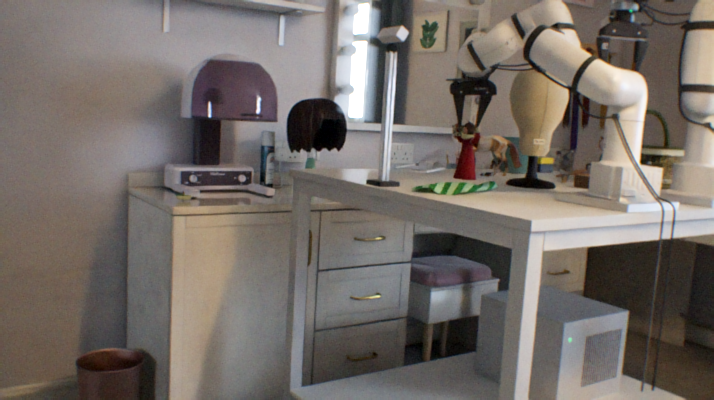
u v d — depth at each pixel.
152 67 2.342
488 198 1.517
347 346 2.377
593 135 3.713
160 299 2.071
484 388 2.110
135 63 2.308
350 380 2.112
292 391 2.004
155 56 2.342
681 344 3.352
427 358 2.657
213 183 2.337
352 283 2.351
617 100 1.425
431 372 2.217
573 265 3.012
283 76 2.625
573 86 1.460
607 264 3.702
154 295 2.121
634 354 3.206
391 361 2.499
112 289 2.371
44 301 2.250
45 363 2.279
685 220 1.514
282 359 2.236
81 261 2.300
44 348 2.271
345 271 2.324
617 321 2.082
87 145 2.259
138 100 2.331
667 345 3.367
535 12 1.622
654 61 3.592
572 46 1.464
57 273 2.261
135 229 2.280
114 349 2.193
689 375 2.966
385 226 2.396
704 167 1.654
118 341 2.409
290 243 1.991
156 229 2.089
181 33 2.381
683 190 1.690
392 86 1.623
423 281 2.628
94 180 2.287
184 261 1.998
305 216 1.964
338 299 2.328
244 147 2.575
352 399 1.972
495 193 1.630
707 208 1.582
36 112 2.158
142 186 2.368
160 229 2.056
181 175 2.270
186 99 2.139
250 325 2.152
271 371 2.219
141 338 2.250
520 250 1.258
